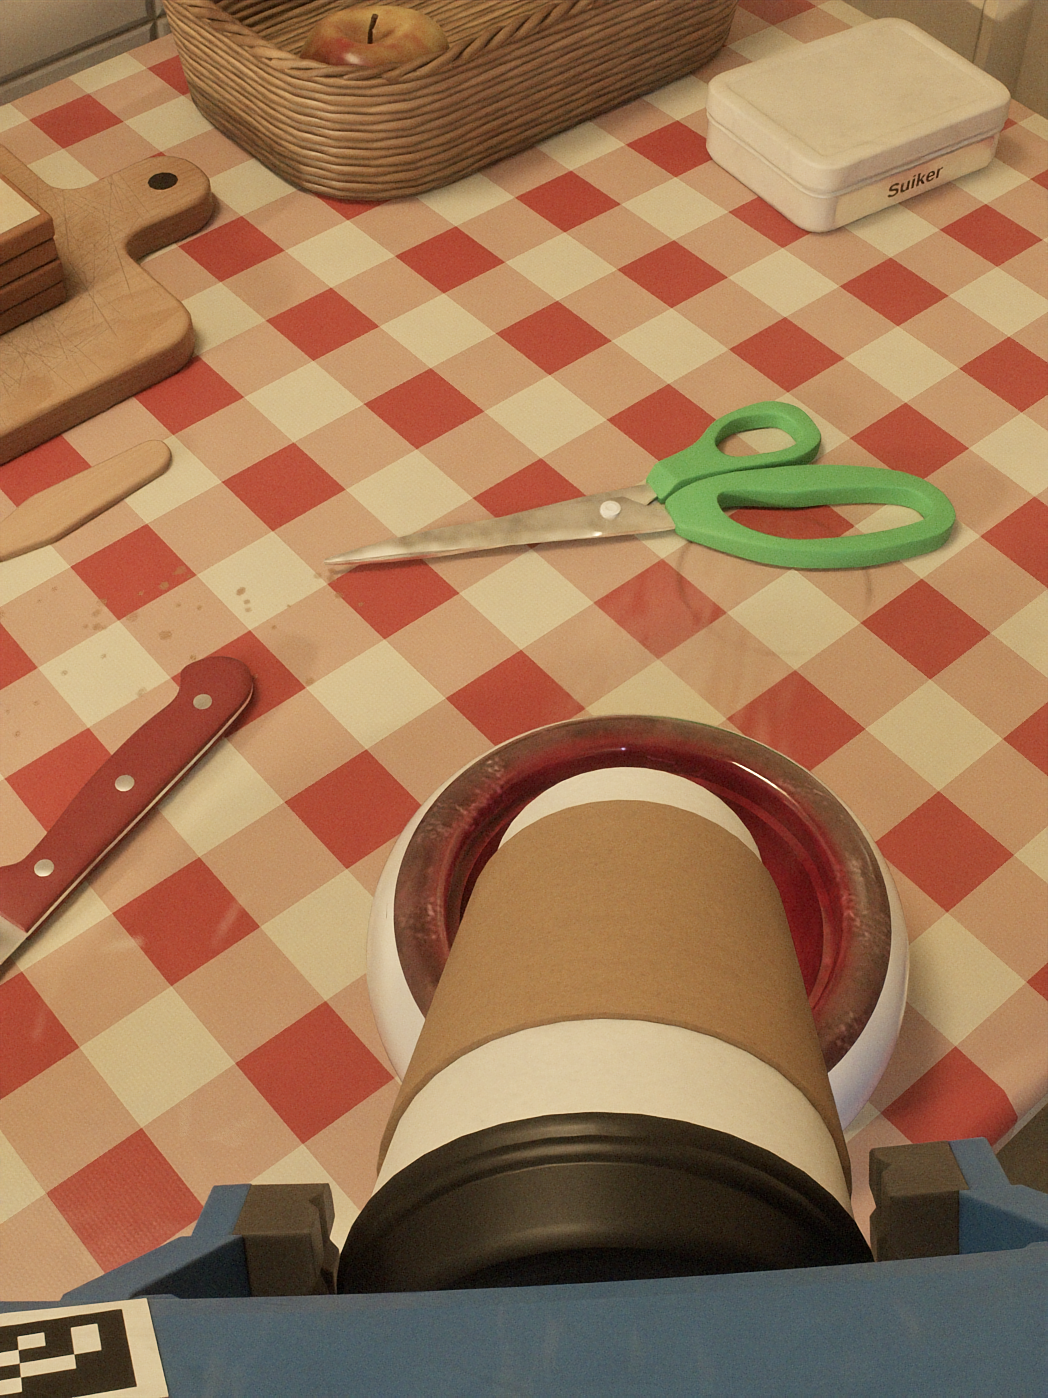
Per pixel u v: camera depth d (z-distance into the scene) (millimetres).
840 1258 205
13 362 734
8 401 719
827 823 538
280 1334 168
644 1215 194
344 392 749
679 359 766
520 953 239
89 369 731
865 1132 544
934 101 830
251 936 585
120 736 636
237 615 672
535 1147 201
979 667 662
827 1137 225
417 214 828
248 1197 220
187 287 793
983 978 579
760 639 668
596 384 755
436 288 794
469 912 268
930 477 724
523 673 656
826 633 671
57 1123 541
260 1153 537
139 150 861
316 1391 157
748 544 684
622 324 780
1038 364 770
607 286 796
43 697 646
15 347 740
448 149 819
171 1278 199
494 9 933
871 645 668
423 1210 205
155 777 612
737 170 842
